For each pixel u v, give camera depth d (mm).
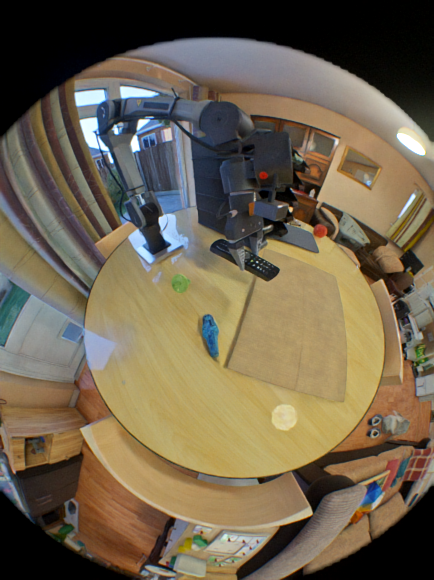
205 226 506
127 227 579
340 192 1147
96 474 389
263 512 78
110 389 208
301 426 174
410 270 818
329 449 136
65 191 250
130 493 365
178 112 58
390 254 998
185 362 243
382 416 517
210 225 467
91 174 309
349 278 369
